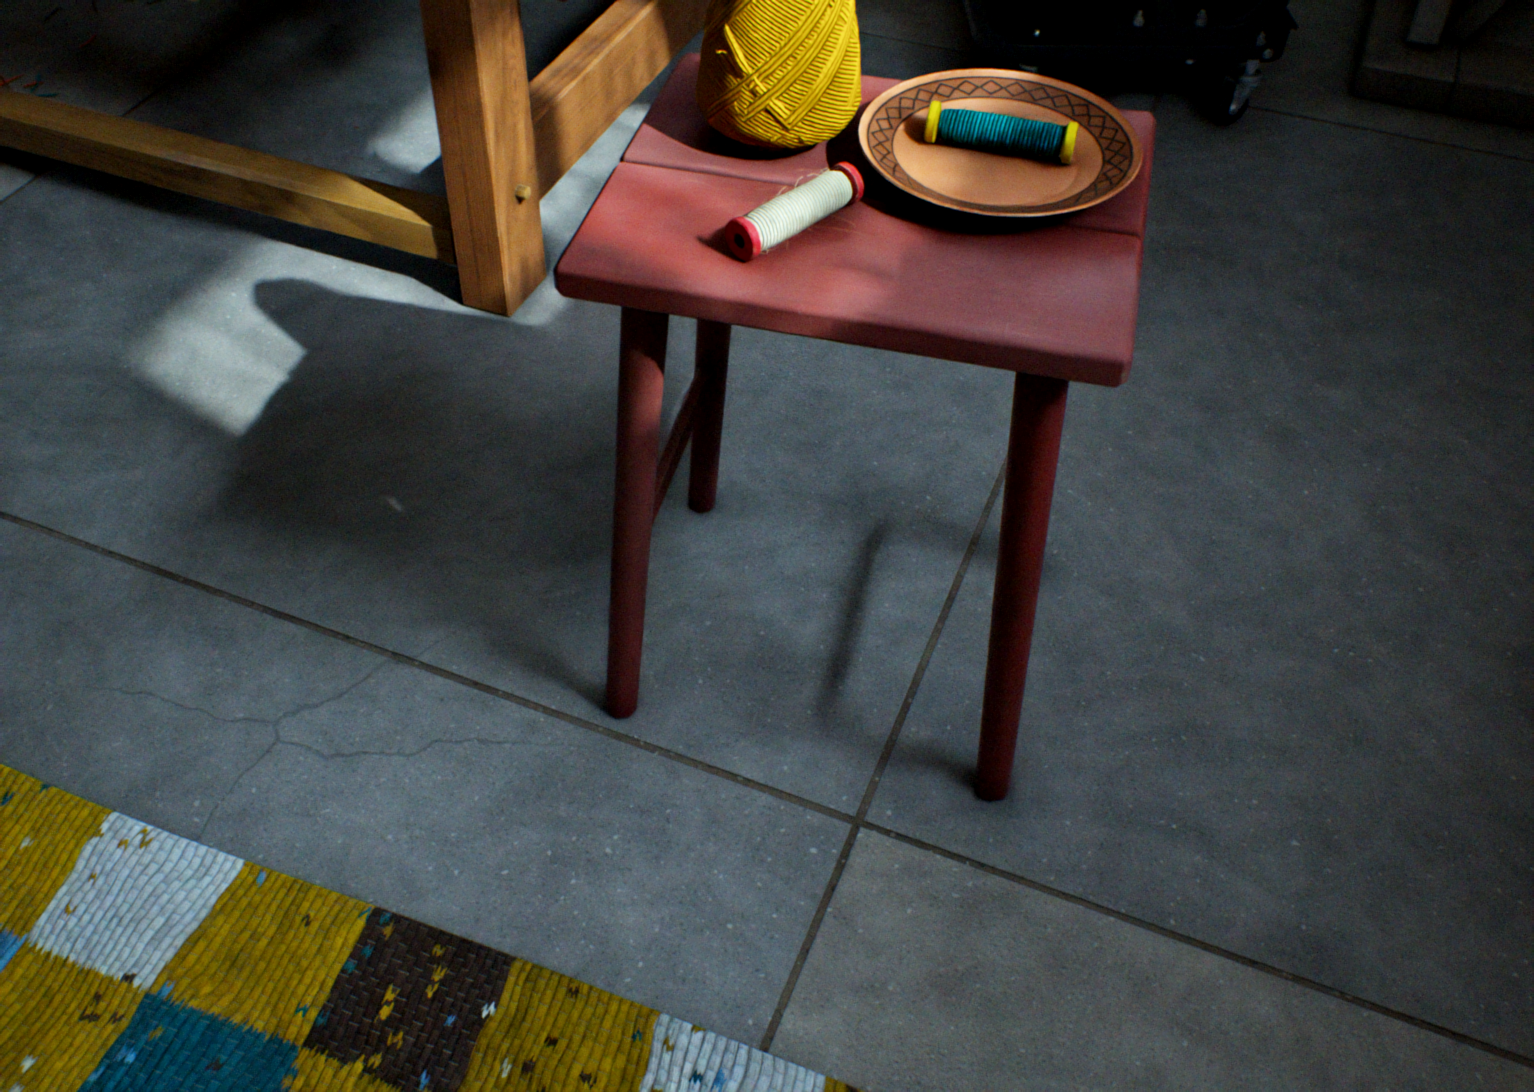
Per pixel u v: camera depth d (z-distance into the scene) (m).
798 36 0.909
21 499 1.412
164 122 1.932
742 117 0.947
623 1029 1.014
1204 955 1.061
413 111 1.951
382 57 2.061
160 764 1.187
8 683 1.248
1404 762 1.183
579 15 2.153
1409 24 2.014
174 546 1.365
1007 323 0.849
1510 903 1.091
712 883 1.106
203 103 1.968
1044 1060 1.005
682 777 1.176
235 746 1.200
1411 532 1.372
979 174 0.957
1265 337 1.589
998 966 1.055
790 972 1.054
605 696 1.235
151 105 1.965
